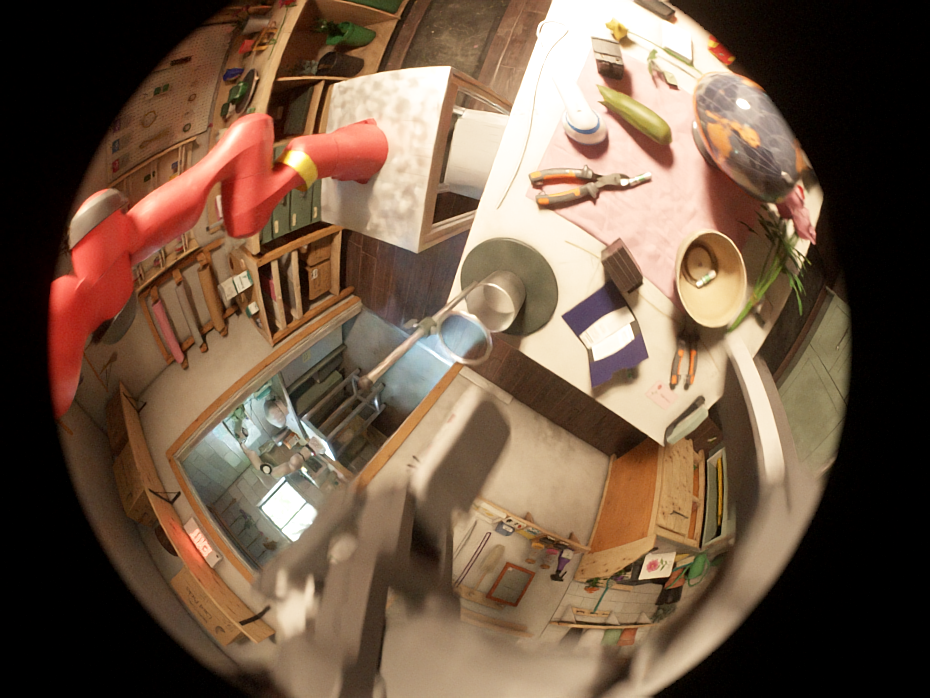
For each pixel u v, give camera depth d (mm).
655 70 130
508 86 866
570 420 1824
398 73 372
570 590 984
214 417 1225
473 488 72
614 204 375
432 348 2161
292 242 1420
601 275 463
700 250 298
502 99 555
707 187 228
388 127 478
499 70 813
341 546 939
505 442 88
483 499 1230
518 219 493
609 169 342
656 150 262
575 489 1545
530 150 399
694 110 99
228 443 2280
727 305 264
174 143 431
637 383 525
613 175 334
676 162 248
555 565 1133
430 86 375
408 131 467
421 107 417
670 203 305
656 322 437
